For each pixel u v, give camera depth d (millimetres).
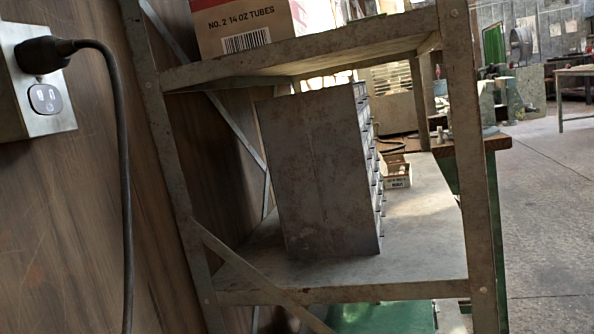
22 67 320
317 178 609
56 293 375
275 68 897
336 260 626
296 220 638
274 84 1135
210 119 745
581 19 7603
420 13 432
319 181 609
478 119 442
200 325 612
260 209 928
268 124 609
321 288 553
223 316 687
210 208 698
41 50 312
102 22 491
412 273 536
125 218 321
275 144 614
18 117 319
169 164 563
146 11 583
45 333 357
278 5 589
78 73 442
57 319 371
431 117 1430
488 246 475
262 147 1001
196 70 519
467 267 489
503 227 2554
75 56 440
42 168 380
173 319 549
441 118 1417
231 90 860
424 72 1623
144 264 507
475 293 494
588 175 3170
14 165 352
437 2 422
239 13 604
